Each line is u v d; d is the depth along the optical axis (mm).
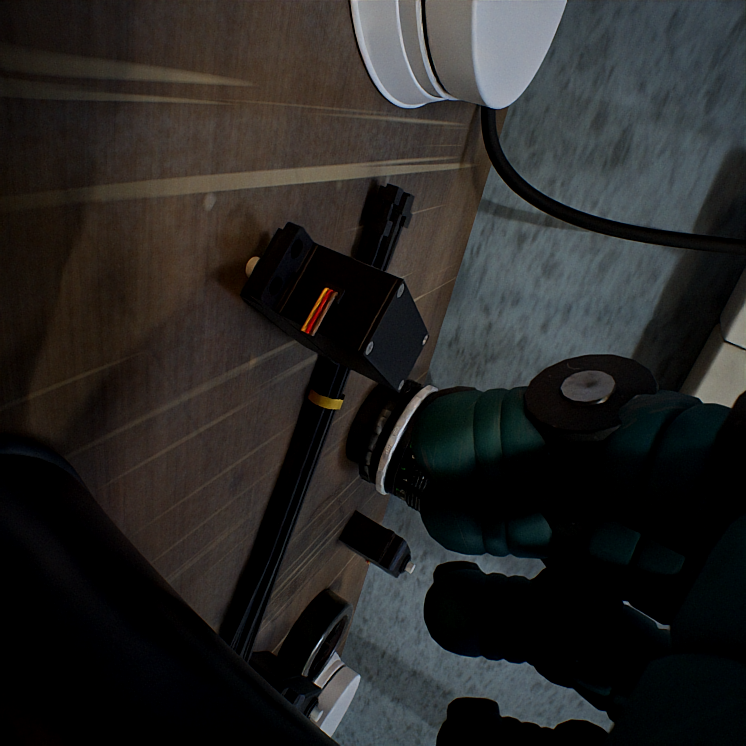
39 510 91
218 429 162
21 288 90
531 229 300
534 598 82
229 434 168
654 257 275
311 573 307
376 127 169
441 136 215
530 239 302
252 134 124
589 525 71
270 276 120
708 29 231
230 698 84
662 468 50
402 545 323
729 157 243
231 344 150
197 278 128
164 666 83
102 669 78
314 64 132
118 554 97
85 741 71
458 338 344
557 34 260
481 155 265
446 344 350
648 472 51
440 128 211
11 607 77
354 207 178
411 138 193
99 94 88
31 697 72
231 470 179
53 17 77
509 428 62
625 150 264
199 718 79
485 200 307
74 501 100
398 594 453
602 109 263
